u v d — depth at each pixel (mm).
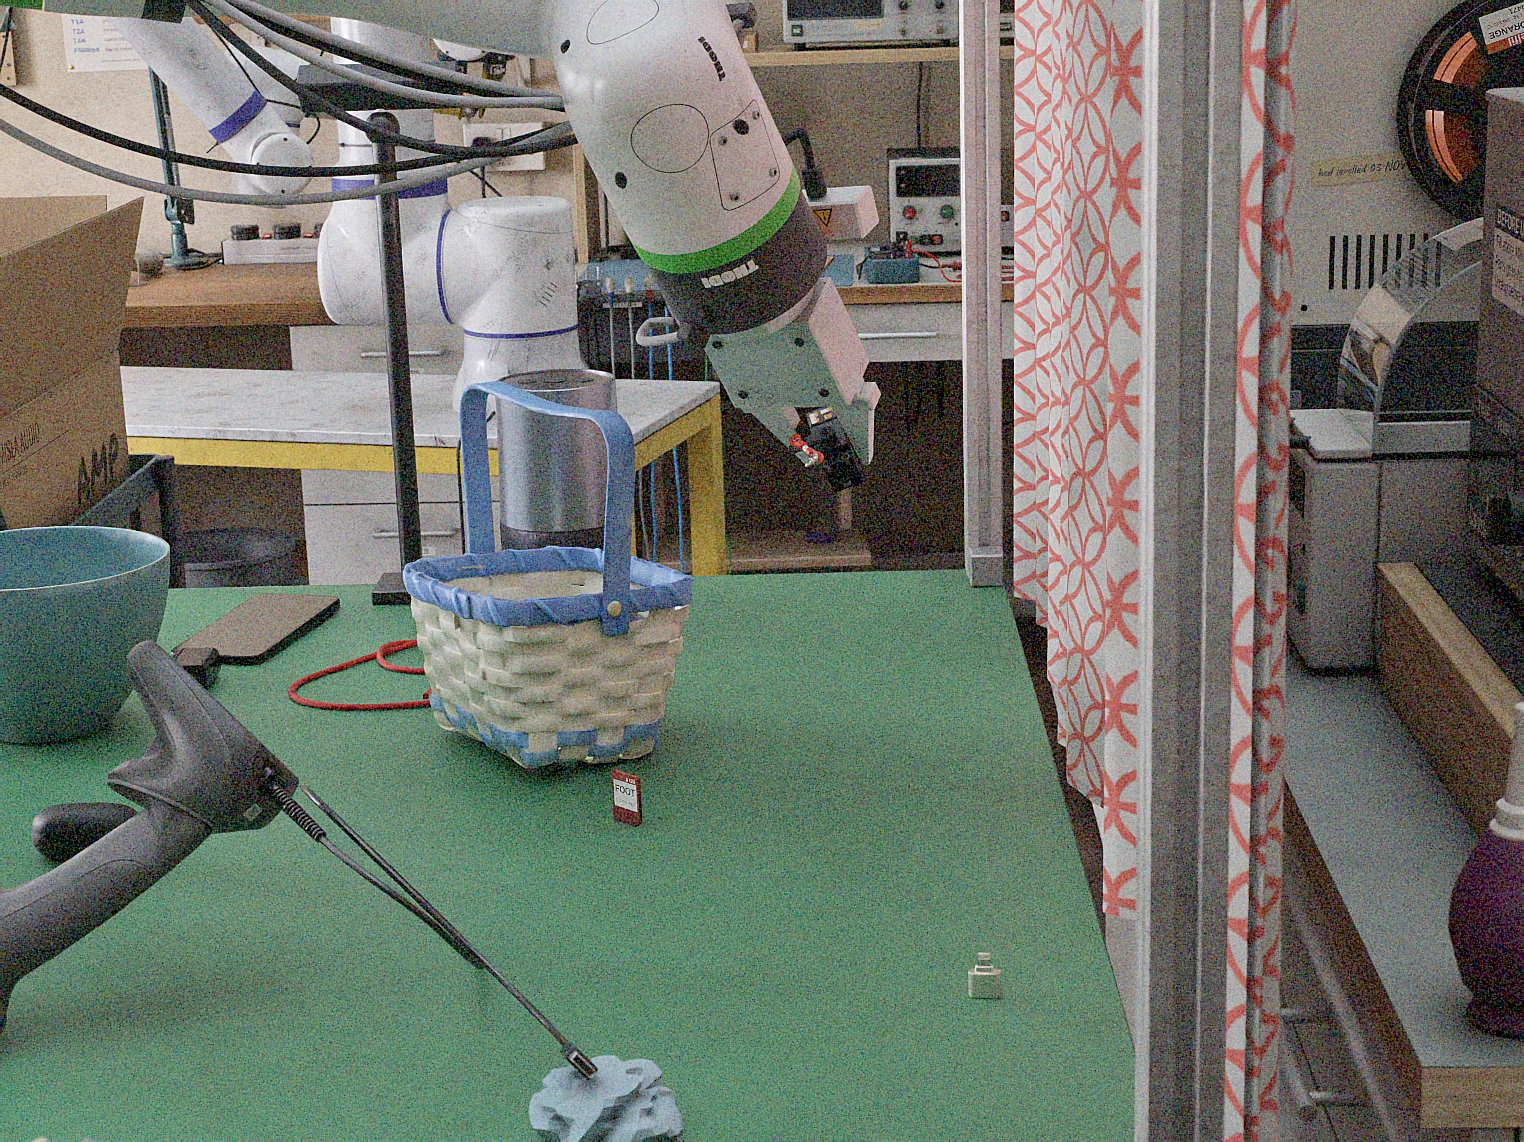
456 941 1250
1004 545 4904
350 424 3456
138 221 2653
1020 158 1932
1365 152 2104
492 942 1377
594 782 1624
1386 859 1221
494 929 1394
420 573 1667
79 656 1688
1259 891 925
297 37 1414
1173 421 880
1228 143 856
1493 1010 1031
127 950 1382
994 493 2064
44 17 4720
